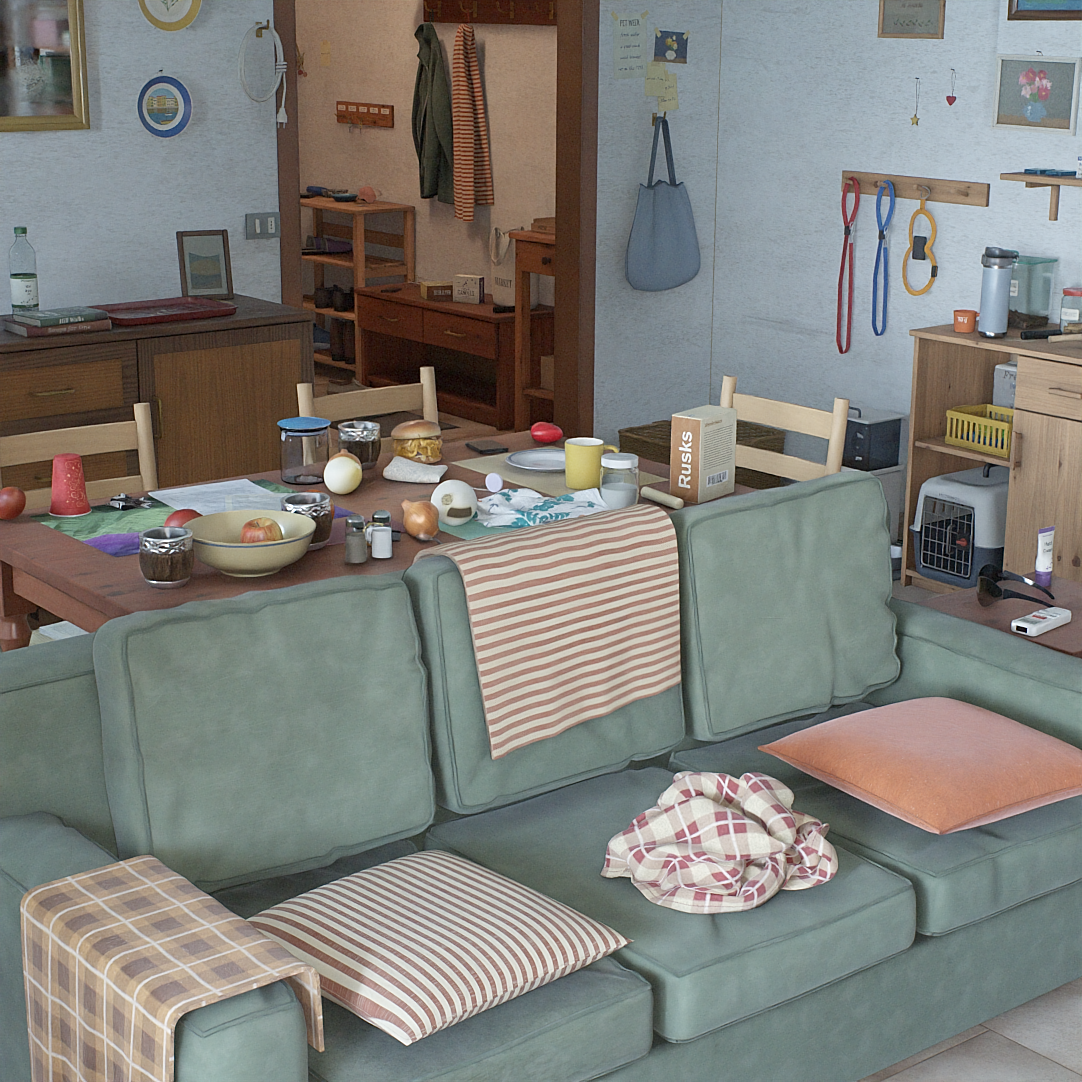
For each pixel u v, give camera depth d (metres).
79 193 5.548
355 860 3.034
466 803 3.088
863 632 3.588
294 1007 2.347
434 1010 2.445
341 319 9.648
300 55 9.568
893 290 6.454
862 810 3.229
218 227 5.837
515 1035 2.548
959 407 5.912
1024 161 5.971
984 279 5.640
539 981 2.573
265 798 2.837
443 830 3.149
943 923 3.040
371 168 9.242
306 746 2.887
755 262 6.931
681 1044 2.794
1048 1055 3.355
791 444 6.930
